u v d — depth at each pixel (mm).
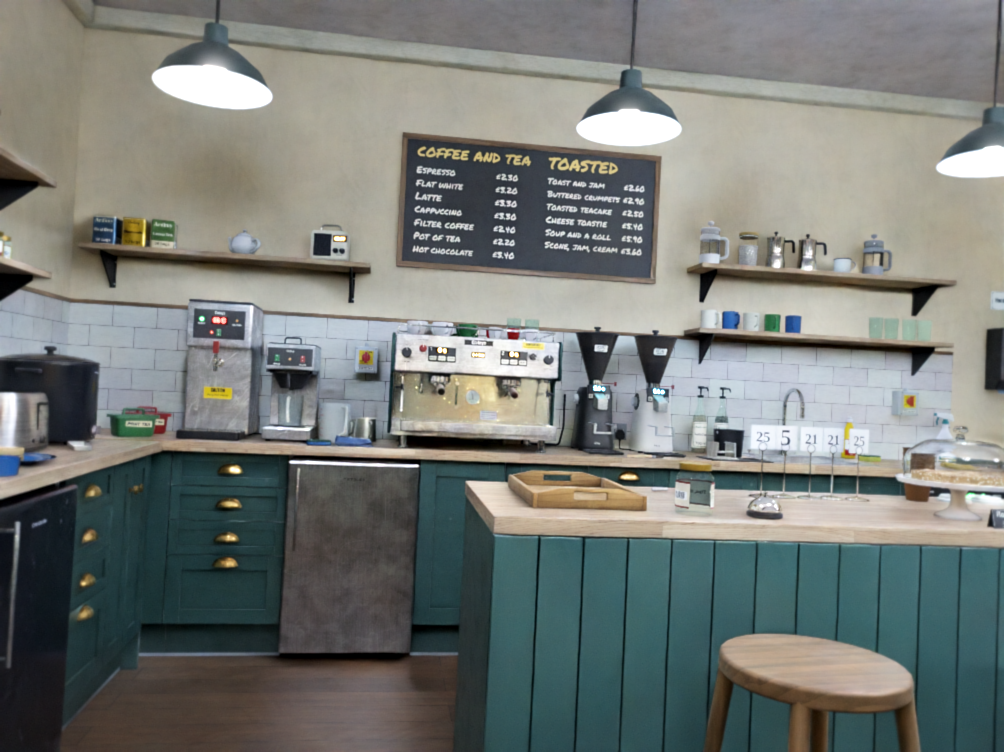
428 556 3608
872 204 4564
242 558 3494
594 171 4325
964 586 1947
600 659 1818
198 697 3069
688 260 4406
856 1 3532
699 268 4245
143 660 3437
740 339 4428
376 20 3930
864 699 1359
